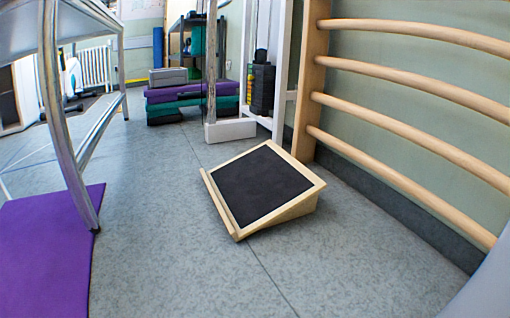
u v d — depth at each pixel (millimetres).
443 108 470
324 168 971
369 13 598
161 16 2692
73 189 441
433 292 389
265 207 624
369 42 639
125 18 2426
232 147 1117
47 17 245
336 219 671
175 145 1107
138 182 784
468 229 366
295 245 573
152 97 1284
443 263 466
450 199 484
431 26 368
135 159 947
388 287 432
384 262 506
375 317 364
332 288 447
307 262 521
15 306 202
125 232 550
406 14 482
